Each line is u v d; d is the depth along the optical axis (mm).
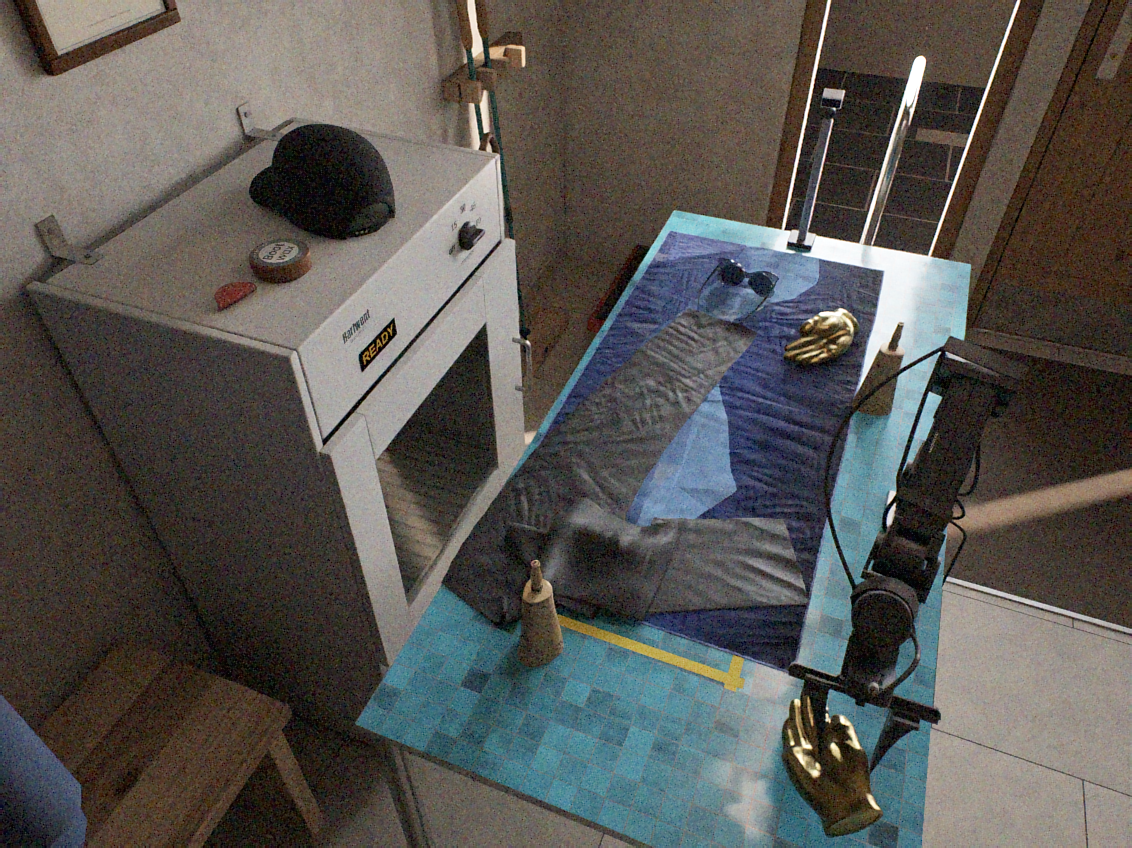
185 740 1369
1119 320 2735
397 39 1878
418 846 1395
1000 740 1839
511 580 1282
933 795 1752
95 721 1395
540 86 2683
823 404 1584
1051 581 2142
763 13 2486
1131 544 2230
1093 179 2513
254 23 1465
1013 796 1751
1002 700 1908
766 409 1574
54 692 1427
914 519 971
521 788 1053
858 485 1431
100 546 1436
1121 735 1849
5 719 672
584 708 1131
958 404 982
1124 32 2245
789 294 1854
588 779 1061
